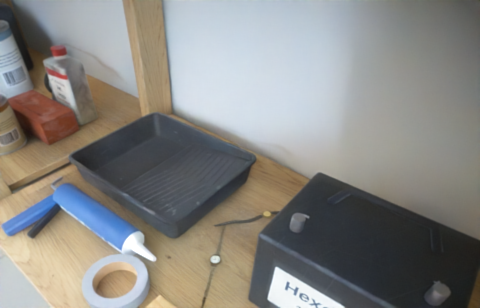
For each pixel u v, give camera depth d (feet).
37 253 1.991
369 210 1.443
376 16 1.653
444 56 1.558
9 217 2.206
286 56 2.109
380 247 1.297
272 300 1.588
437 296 1.083
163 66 2.814
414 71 1.676
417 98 1.736
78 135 2.920
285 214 1.426
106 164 2.598
